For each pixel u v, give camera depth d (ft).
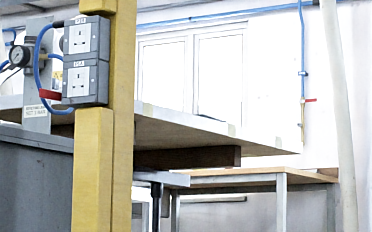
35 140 8.074
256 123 22.034
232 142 11.683
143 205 16.066
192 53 23.307
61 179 8.359
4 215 7.800
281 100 21.795
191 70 23.259
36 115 8.863
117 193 7.364
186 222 22.610
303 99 21.322
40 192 8.144
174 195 22.393
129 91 7.563
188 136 11.287
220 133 11.095
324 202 20.966
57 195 8.306
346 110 19.965
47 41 8.913
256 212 21.745
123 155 7.452
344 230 19.993
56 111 8.215
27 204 8.014
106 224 7.238
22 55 8.681
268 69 22.060
